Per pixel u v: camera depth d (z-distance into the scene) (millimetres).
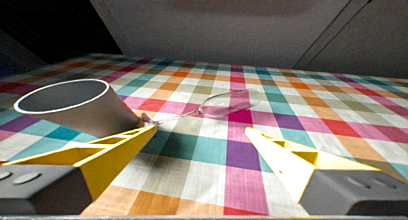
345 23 391
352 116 241
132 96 267
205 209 117
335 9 371
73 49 2257
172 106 244
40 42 1811
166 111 231
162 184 132
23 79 309
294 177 50
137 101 253
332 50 477
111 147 55
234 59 571
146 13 454
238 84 334
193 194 126
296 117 232
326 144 184
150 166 147
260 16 413
